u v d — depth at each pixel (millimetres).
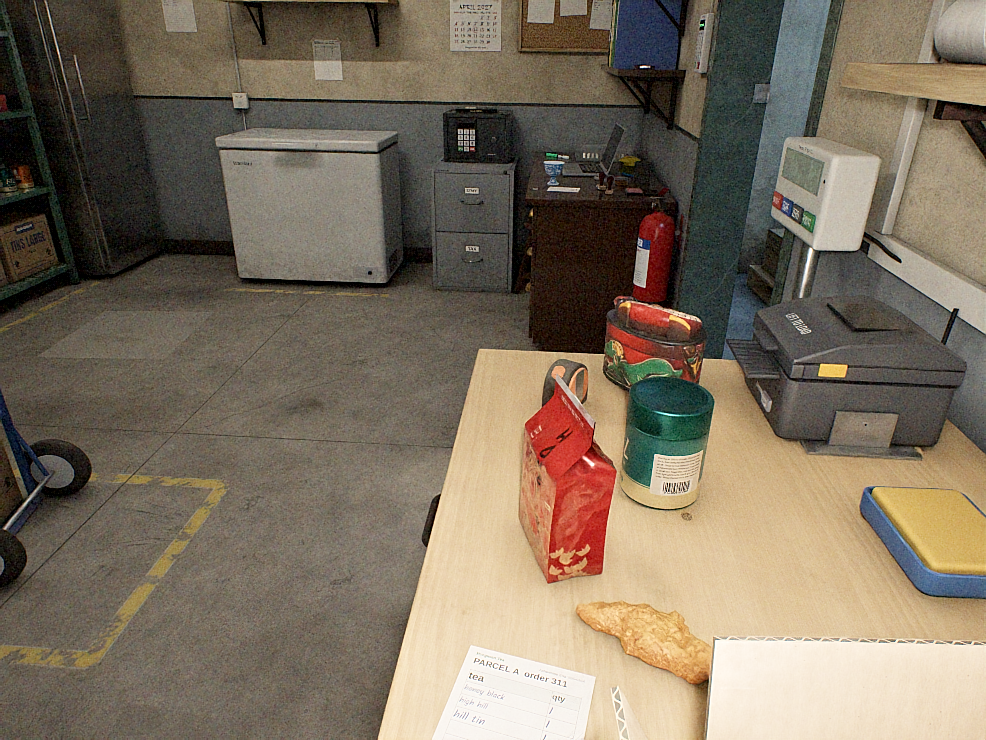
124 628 1663
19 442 2003
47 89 3644
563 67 3958
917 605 579
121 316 3566
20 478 2230
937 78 609
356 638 1641
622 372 928
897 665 276
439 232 3869
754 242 4300
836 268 1260
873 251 1090
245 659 1582
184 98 4213
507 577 603
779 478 748
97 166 3893
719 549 640
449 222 3839
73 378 2899
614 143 3395
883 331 782
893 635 549
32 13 3487
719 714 281
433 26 3923
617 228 2890
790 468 766
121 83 4076
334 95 4131
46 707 1465
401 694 493
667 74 2808
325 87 4116
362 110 4154
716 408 893
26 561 1777
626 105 4017
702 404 663
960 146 899
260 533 1990
